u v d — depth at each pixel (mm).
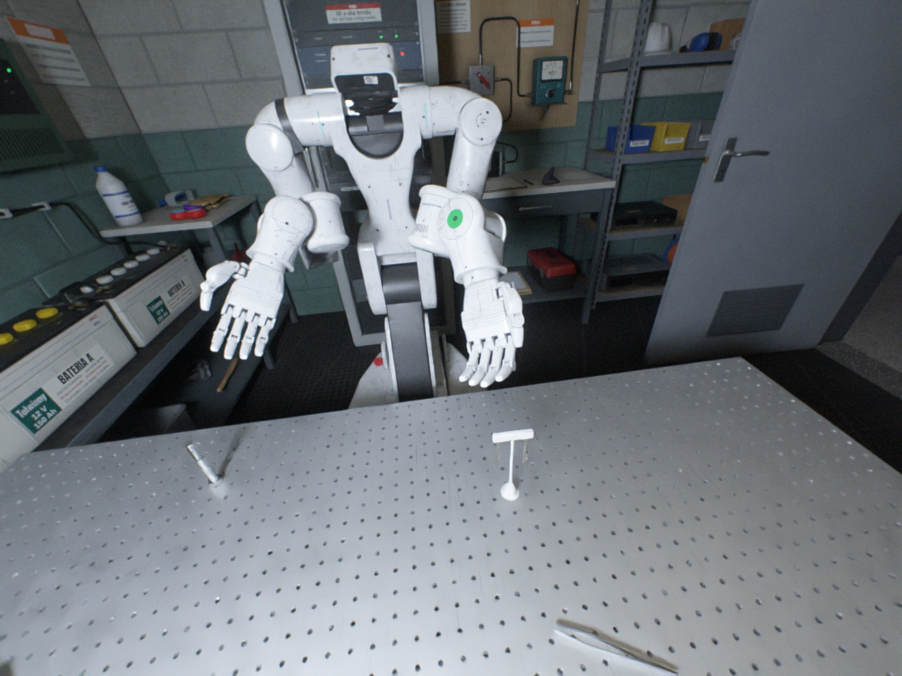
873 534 462
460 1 1739
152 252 1512
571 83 1931
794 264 1608
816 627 388
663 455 581
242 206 1886
